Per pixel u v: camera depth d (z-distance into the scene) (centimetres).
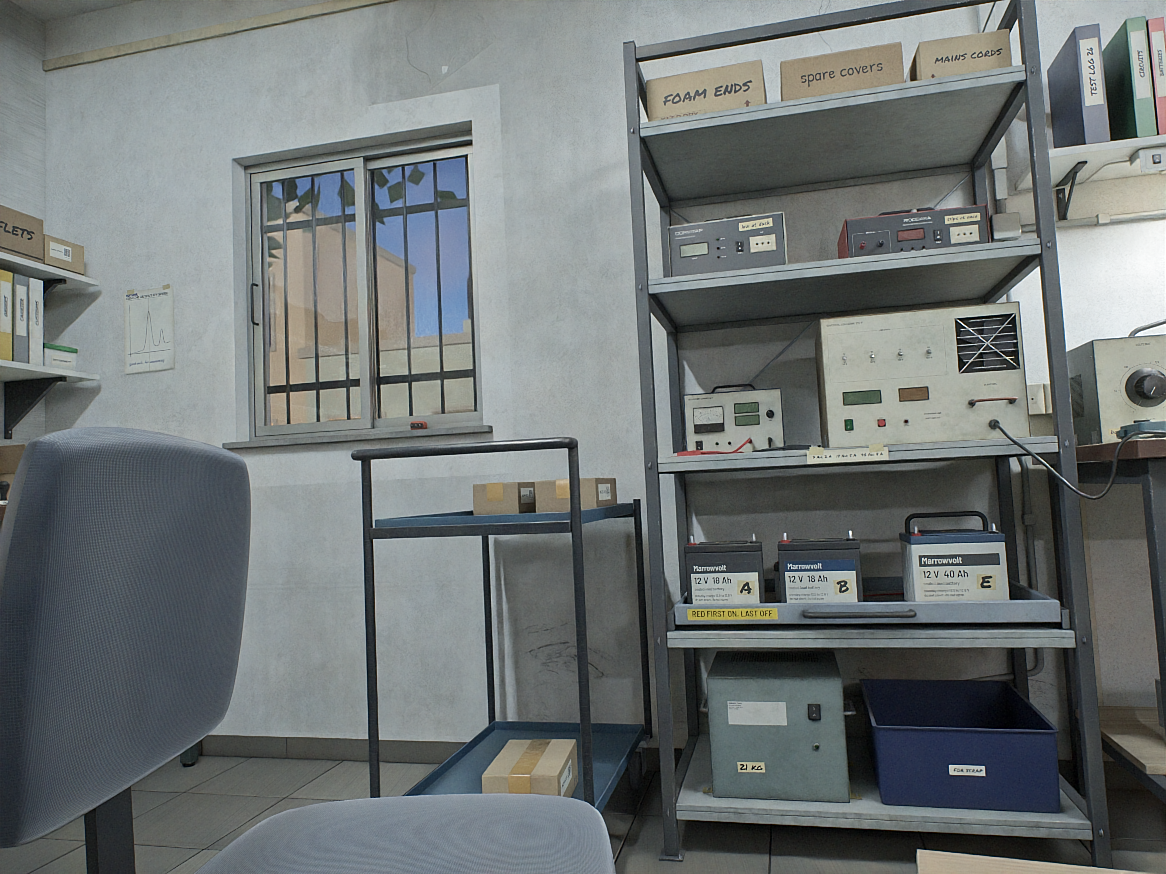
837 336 188.6
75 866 195.6
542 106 262.6
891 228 190.7
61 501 67.8
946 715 216.1
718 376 244.2
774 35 190.7
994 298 217.3
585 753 164.5
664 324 231.6
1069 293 222.8
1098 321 220.7
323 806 99.9
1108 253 221.1
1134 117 200.4
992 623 180.9
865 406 186.2
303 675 271.1
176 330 290.9
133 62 302.2
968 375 181.4
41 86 309.6
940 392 182.6
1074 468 169.8
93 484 72.2
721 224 199.9
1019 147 228.0
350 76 280.1
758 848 188.1
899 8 184.0
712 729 189.2
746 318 238.6
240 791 241.5
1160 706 190.1
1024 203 226.8
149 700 84.6
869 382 186.3
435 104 271.7
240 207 292.8
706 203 245.6
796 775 184.2
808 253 240.0
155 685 85.6
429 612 261.8
